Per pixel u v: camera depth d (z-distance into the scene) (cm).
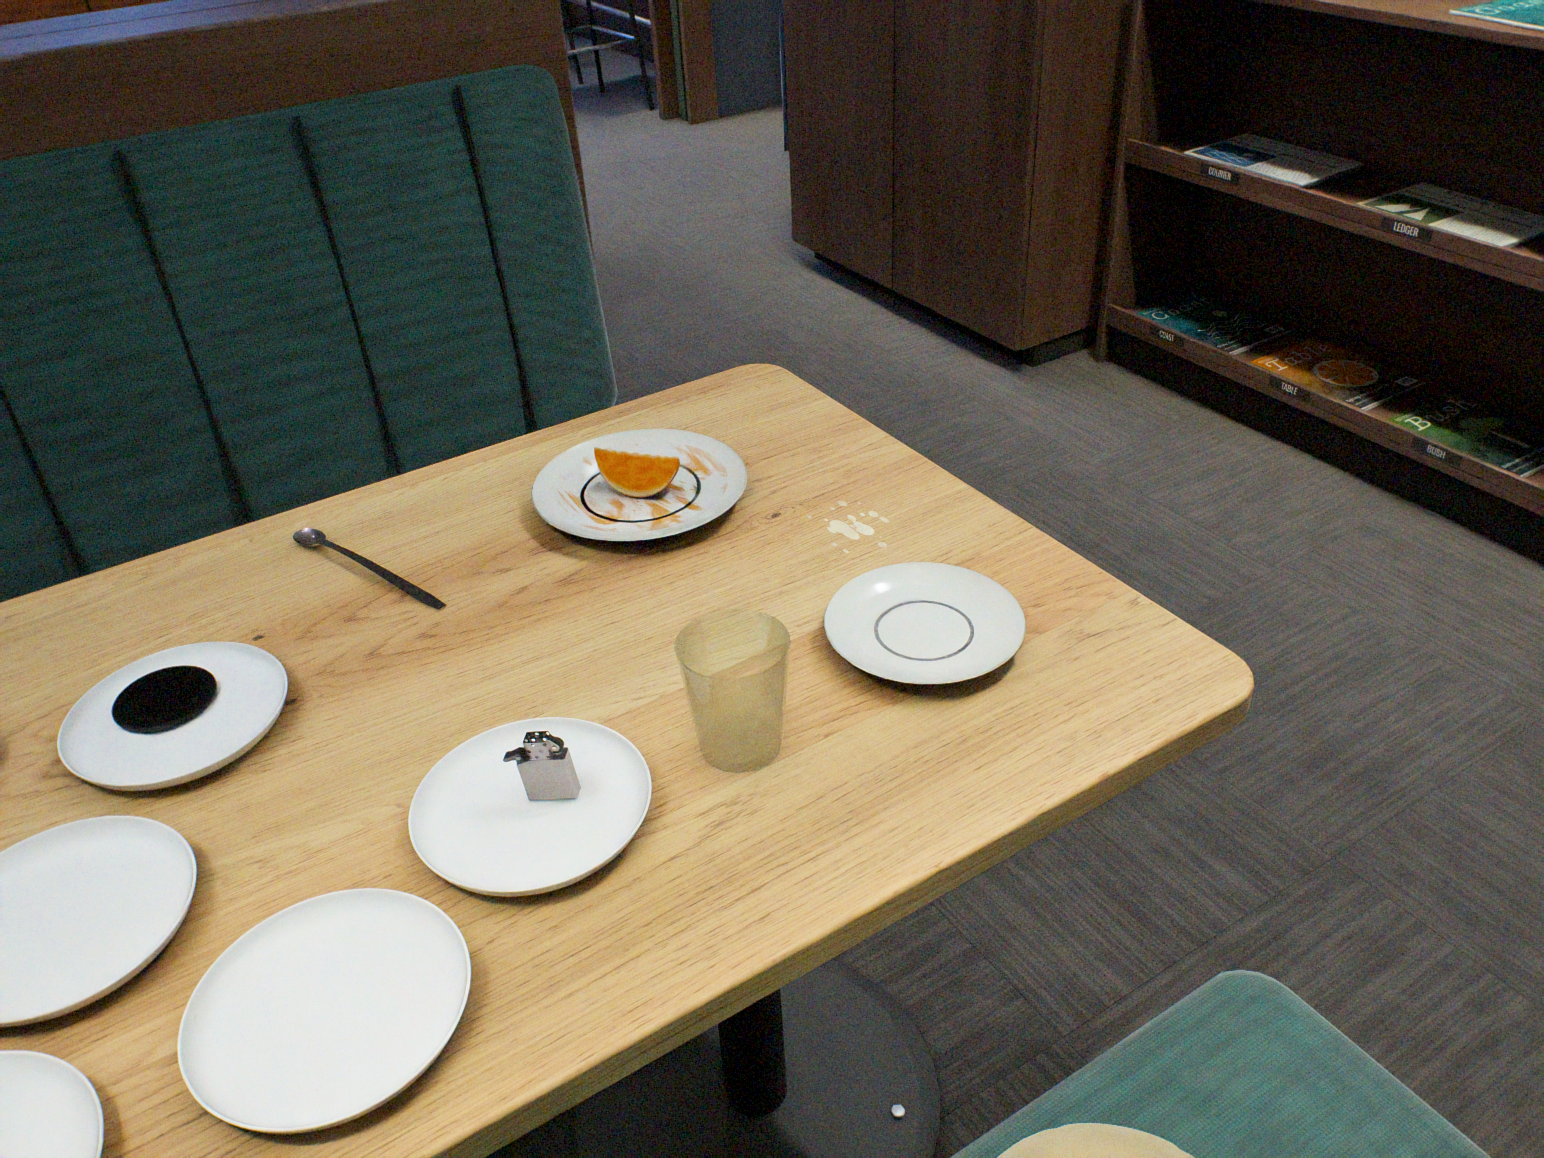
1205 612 219.8
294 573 110.1
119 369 147.0
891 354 311.1
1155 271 297.0
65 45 134.2
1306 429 260.7
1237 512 245.3
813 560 107.8
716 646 98.7
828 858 80.2
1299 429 262.2
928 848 80.4
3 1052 69.1
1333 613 217.8
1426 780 184.3
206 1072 68.6
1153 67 266.1
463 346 168.0
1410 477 243.8
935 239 304.9
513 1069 68.8
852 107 314.9
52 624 105.5
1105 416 279.7
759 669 96.1
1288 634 213.7
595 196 422.6
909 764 86.8
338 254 155.3
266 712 93.6
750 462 122.1
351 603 105.9
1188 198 291.3
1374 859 172.6
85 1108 66.9
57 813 86.9
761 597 103.7
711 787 85.9
